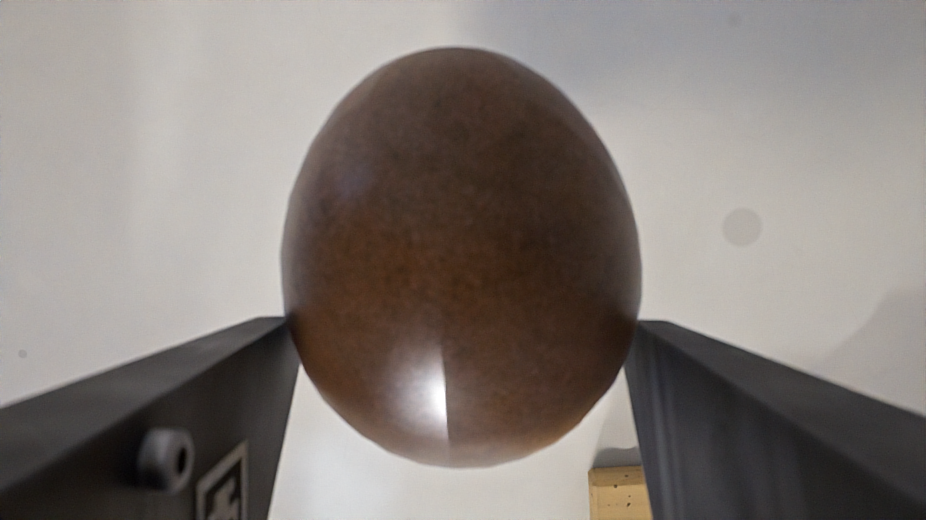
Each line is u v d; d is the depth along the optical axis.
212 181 0.240
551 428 0.099
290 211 0.094
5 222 0.246
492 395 0.088
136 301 0.248
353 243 0.081
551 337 0.086
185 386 0.073
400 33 0.230
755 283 0.236
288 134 0.237
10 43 0.237
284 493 0.255
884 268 0.234
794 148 0.229
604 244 0.087
